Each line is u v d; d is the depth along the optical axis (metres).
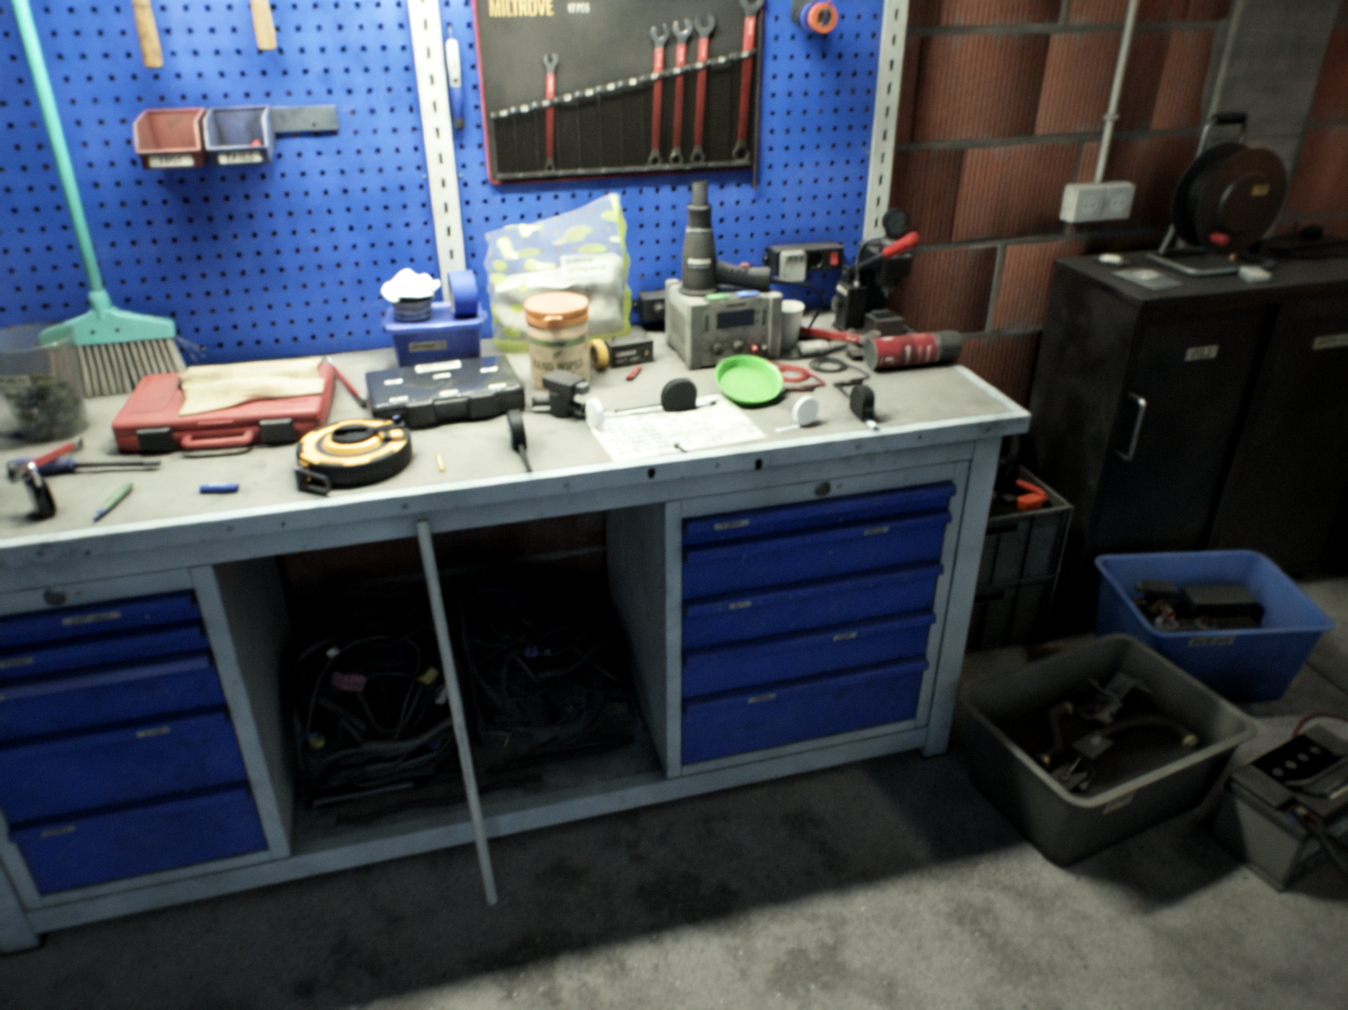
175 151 1.798
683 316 2.124
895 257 2.184
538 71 2.053
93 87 1.862
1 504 1.638
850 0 2.157
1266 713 2.519
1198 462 2.685
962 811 2.238
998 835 2.178
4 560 1.537
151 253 2.022
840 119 2.276
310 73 1.947
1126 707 2.304
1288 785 2.043
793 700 2.176
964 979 1.879
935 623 2.147
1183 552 2.697
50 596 1.606
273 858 1.990
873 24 2.195
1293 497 2.822
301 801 2.130
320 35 1.921
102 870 1.895
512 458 1.783
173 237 2.019
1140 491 2.678
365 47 1.991
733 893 2.047
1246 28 2.470
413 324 2.047
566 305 1.973
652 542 1.996
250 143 1.967
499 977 1.882
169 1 1.831
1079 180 2.569
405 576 2.588
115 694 1.726
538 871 2.094
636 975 1.886
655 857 2.126
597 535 2.686
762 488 1.884
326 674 2.138
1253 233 2.517
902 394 2.030
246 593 1.919
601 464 1.763
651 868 2.101
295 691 2.140
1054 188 2.560
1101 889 2.056
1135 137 2.558
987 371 2.777
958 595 2.152
